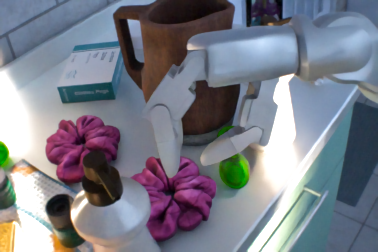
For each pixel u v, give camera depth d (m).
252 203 0.502
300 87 0.664
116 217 0.336
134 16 0.538
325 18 0.332
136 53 0.793
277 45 0.318
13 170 0.582
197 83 0.516
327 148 0.706
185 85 0.317
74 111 0.676
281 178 0.526
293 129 0.552
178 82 0.316
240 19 1.312
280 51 0.319
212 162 0.361
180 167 0.523
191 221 0.468
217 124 0.566
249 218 0.486
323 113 0.611
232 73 0.313
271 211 0.504
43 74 0.775
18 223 0.509
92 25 0.831
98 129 0.598
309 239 0.844
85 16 0.829
